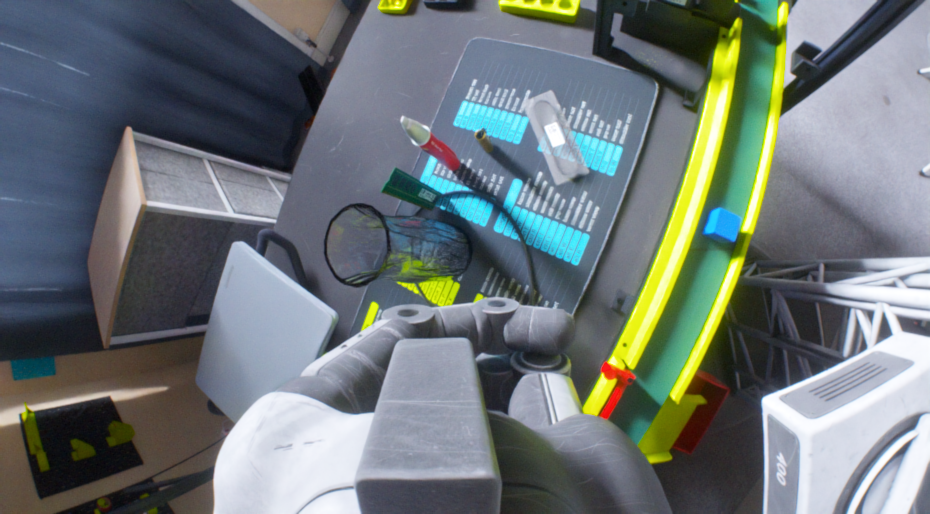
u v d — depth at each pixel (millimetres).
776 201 791
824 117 707
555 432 62
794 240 757
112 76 696
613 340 310
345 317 485
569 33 386
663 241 282
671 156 331
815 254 718
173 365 1383
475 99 427
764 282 423
